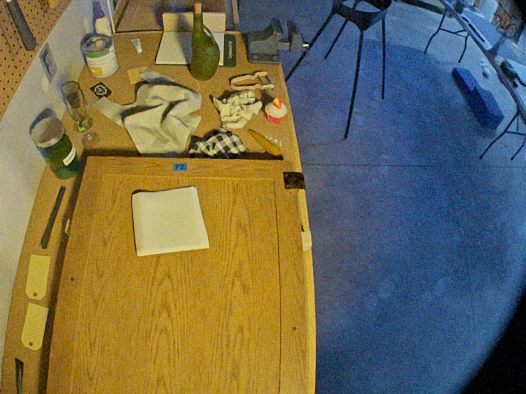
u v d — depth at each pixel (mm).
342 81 2429
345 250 1636
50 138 777
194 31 991
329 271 1575
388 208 1761
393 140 2066
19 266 752
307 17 3018
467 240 1548
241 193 806
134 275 694
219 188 817
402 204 1767
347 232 1698
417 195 1793
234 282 677
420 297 1400
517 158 1886
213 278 685
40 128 799
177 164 856
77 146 978
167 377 556
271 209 776
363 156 1997
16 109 765
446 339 1200
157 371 564
